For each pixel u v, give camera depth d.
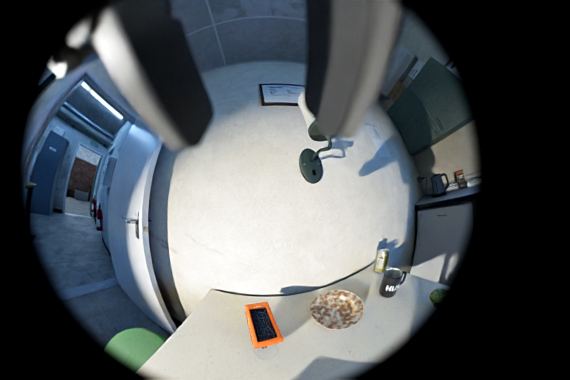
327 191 0.375
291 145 0.459
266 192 0.409
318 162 0.402
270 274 0.297
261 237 0.356
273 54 0.783
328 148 0.265
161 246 0.367
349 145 0.423
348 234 0.295
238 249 0.348
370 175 0.352
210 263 0.333
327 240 0.309
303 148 0.448
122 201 0.351
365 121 0.463
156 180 0.499
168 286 0.271
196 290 0.276
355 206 0.327
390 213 0.245
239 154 0.474
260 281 0.288
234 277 0.304
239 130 0.520
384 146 0.377
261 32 0.494
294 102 0.539
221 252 0.349
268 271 0.303
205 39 0.515
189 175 0.475
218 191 0.432
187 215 0.413
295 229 0.349
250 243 0.352
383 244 0.199
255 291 0.270
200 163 0.487
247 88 0.658
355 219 0.308
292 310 0.141
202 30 0.384
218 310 0.151
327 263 0.271
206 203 0.422
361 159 0.388
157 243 0.373
